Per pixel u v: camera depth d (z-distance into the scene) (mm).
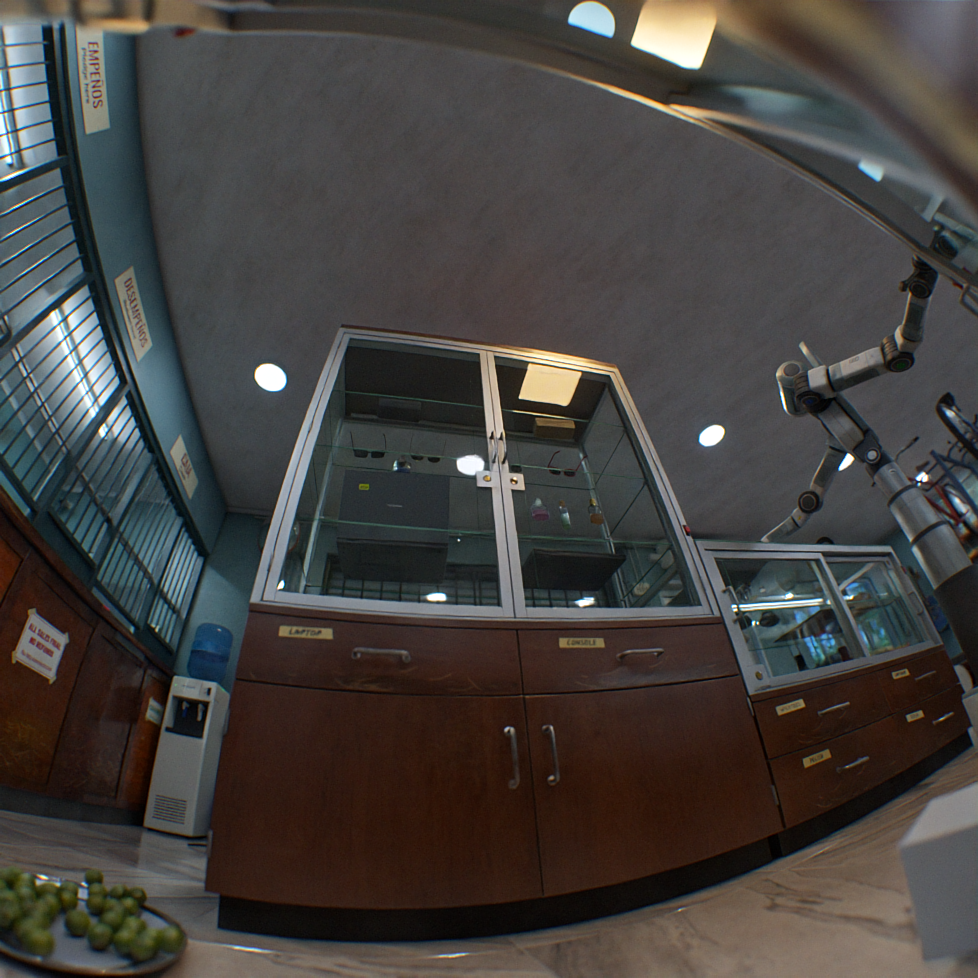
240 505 3567
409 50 1413
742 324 2555
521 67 1500
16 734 966
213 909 589
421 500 1366
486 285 2329
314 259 2119
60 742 1196
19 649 1060
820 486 1556
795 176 1819
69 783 1198
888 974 166
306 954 444
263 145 1638
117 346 1776
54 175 1444
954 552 866
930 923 173
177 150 1558
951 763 889
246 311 2287
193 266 2028
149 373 2105
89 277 1444
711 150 1765
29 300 1910
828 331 2579
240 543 3391
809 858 639
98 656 1571
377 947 515
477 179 1892
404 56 1431
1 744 881
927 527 949
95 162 1225
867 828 674
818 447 3496
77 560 1621
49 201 1533
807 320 2519
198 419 2831
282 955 423
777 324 2550
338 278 2218
